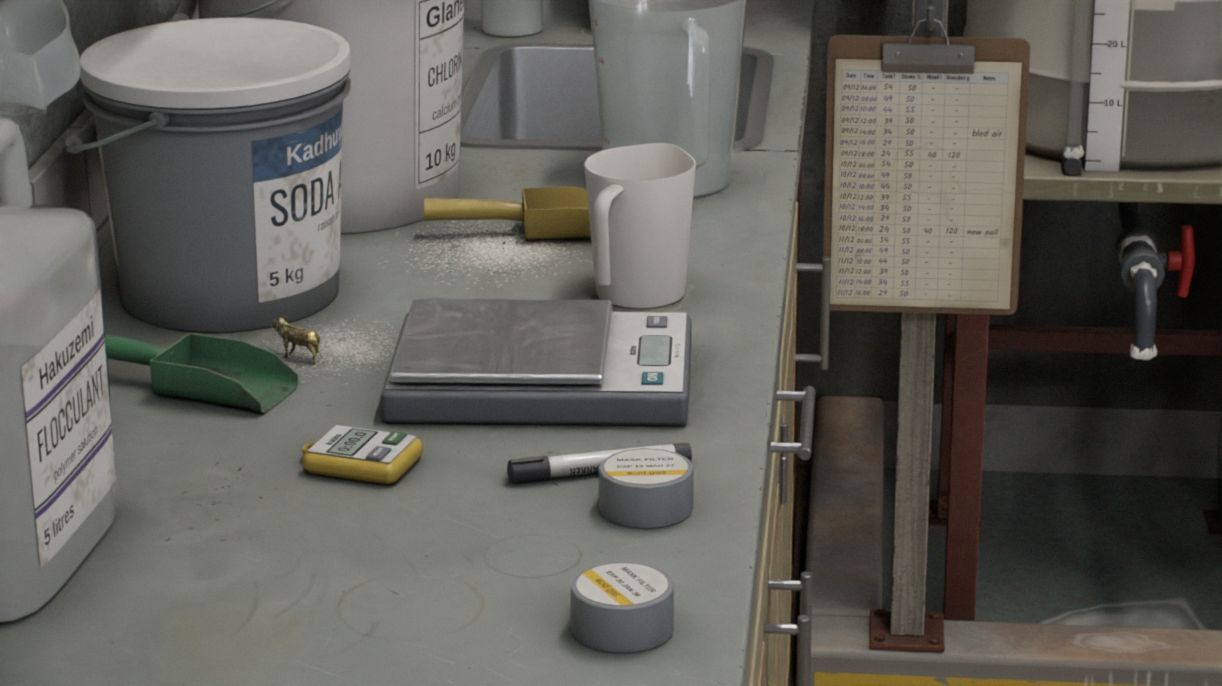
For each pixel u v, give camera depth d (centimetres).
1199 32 322.3
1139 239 336.1
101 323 185.2
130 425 206.1
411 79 242.1
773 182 257.7
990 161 307.0
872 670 331.9
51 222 178.5
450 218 243.2
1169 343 379.1
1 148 179.4
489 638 174.1
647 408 204.0
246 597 179.7
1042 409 402.5
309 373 215.3
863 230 311.5
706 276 234.5
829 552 356.2
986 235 310.2
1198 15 321.5
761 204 251.9
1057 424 403.2
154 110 215.1
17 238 173.9
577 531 188.4
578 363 206.1
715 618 176.3
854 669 332.1
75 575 182.9
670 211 224.2
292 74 218.6
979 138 306.1
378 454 195.7
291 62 221.8
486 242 242.6
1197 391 399.6
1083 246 393.1
